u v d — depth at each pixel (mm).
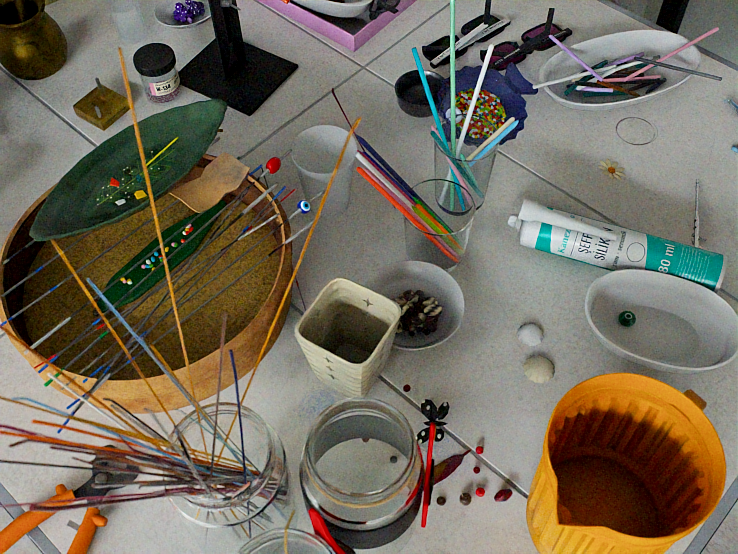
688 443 677
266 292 837
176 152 883
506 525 766
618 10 1183
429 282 903
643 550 645
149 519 773
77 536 749
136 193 850
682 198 985
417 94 1078
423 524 677
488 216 973
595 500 766
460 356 867
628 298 895
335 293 815
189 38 1159
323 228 965
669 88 1051
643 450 740
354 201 988
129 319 822
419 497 683
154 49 1051
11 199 996
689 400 660
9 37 1059
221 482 655
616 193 990
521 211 893
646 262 884
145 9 1196
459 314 866
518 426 822
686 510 671
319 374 826
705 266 871
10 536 750
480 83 901
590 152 1028
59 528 769
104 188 855
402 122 1061
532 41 1117
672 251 881
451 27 876
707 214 971
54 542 762
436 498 781
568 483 776
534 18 1175
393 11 1128
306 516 773
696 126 1052
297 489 788
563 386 846
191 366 743
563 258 937
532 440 813
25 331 799
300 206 841
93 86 1106
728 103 1066
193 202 843
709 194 988
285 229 831
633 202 982
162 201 906
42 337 761
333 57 1133
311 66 1123
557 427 687
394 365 862
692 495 672
